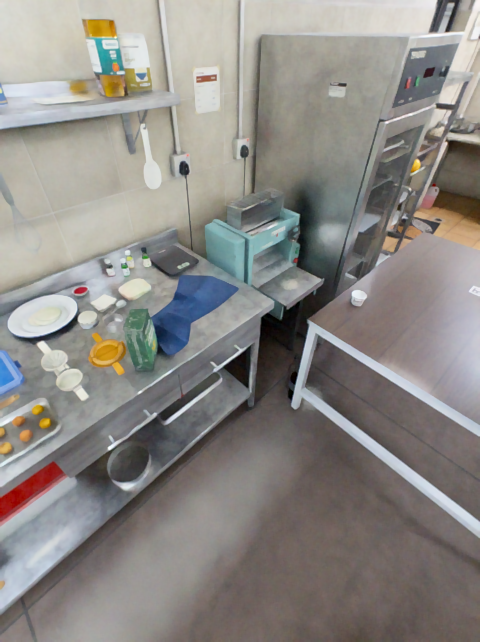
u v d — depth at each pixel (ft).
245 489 5.137
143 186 4.663
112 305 4.225
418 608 4.149
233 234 4.711
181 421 5.227
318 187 5.189
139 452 4.847
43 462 2.774
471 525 4.207
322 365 7.032
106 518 4.238
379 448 4.929
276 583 4.297
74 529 4.122
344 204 4.999
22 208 3.747
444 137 6.224
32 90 3.302
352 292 4.793
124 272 4.654
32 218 3.872
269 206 5.054
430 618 4.086
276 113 5.121
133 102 3.265
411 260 5.800
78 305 4.231
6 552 3.957
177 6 3.866
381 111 4.060
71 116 2.957
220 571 4.382
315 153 4.953
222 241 4.772
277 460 5.481
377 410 6.223
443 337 4.358
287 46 4.526
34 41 3.157
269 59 4.800
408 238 11.303
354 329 4.459
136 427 3.319
